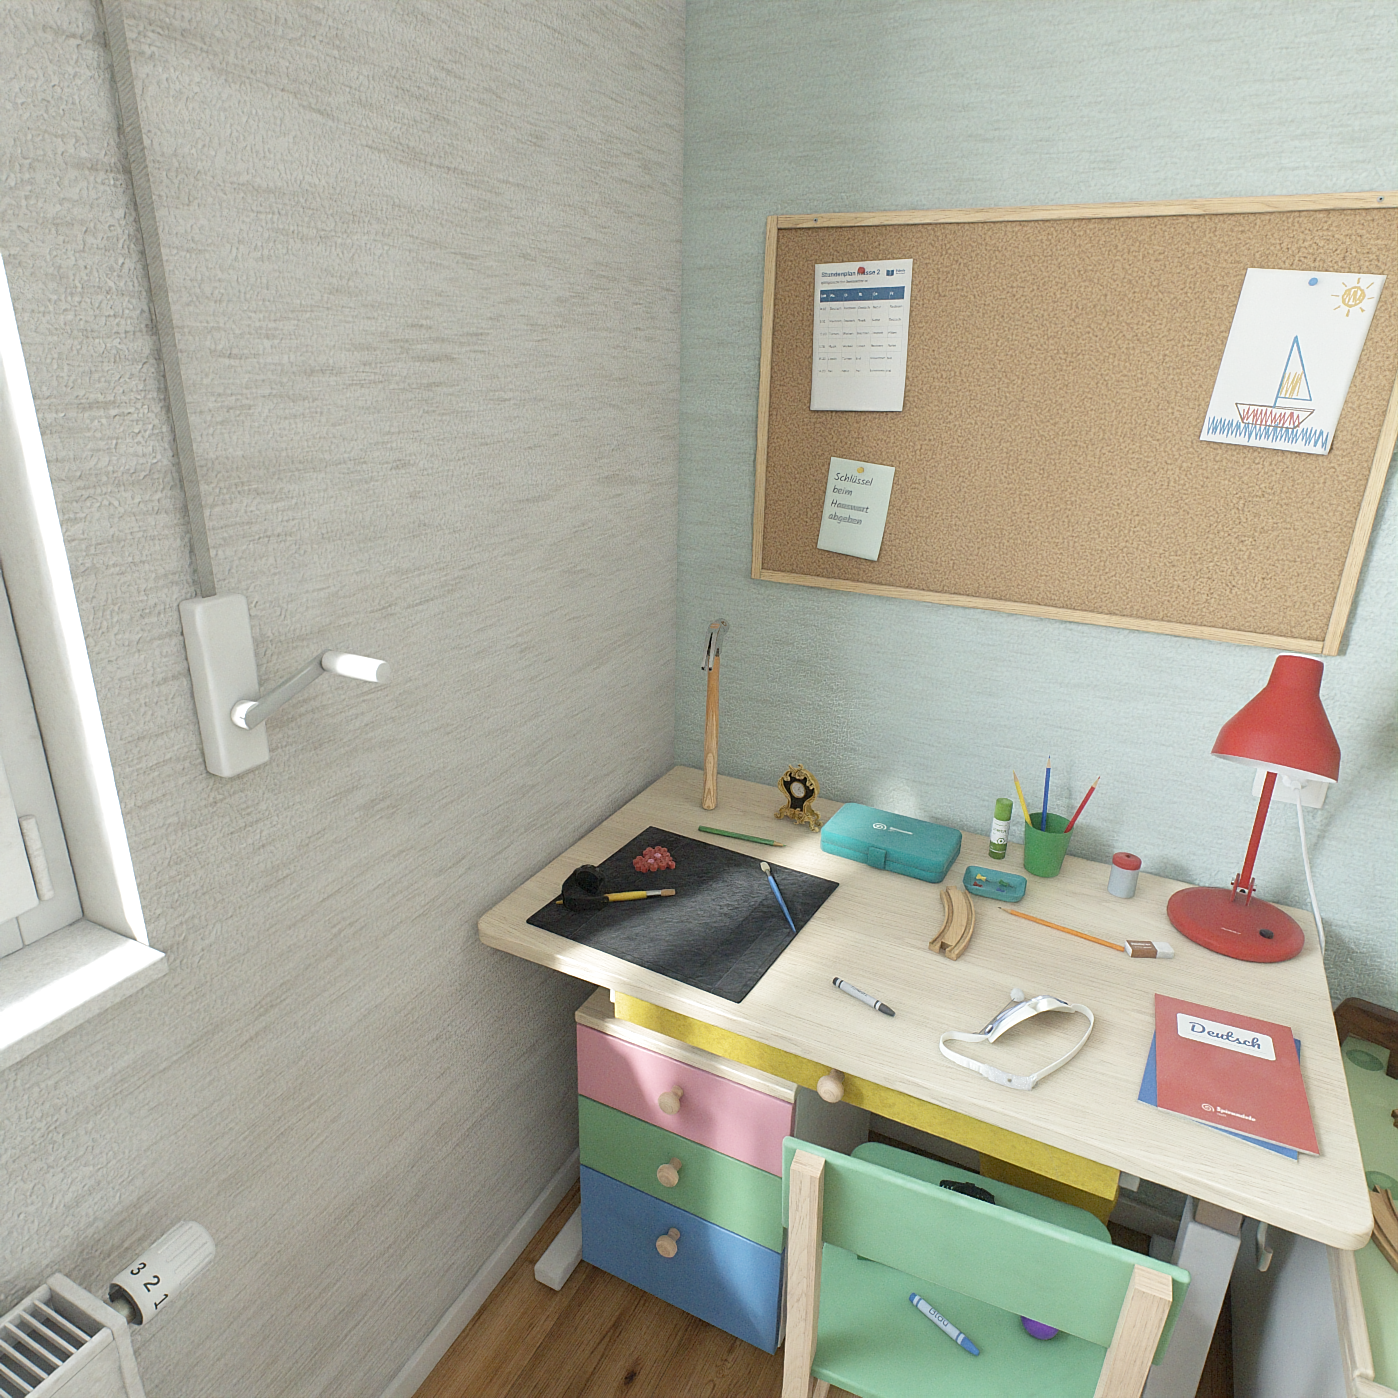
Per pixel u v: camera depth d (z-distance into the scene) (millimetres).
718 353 1557
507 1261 1580
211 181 812
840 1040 1107
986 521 1435
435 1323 1443
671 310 1536
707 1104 1310
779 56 1380
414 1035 1271
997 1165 1615
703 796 1639
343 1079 1161
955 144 1313
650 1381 1425
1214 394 1256
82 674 800
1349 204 1134
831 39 1343
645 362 1493
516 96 1128
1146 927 1340
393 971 1209
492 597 1254
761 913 1343
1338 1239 889
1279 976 1242
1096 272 1274
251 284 862
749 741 1757
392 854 1168
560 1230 1662
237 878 965
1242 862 1430
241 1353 1090
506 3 1087
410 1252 1352
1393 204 1116
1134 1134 985
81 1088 854
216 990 967
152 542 822
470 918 1338
